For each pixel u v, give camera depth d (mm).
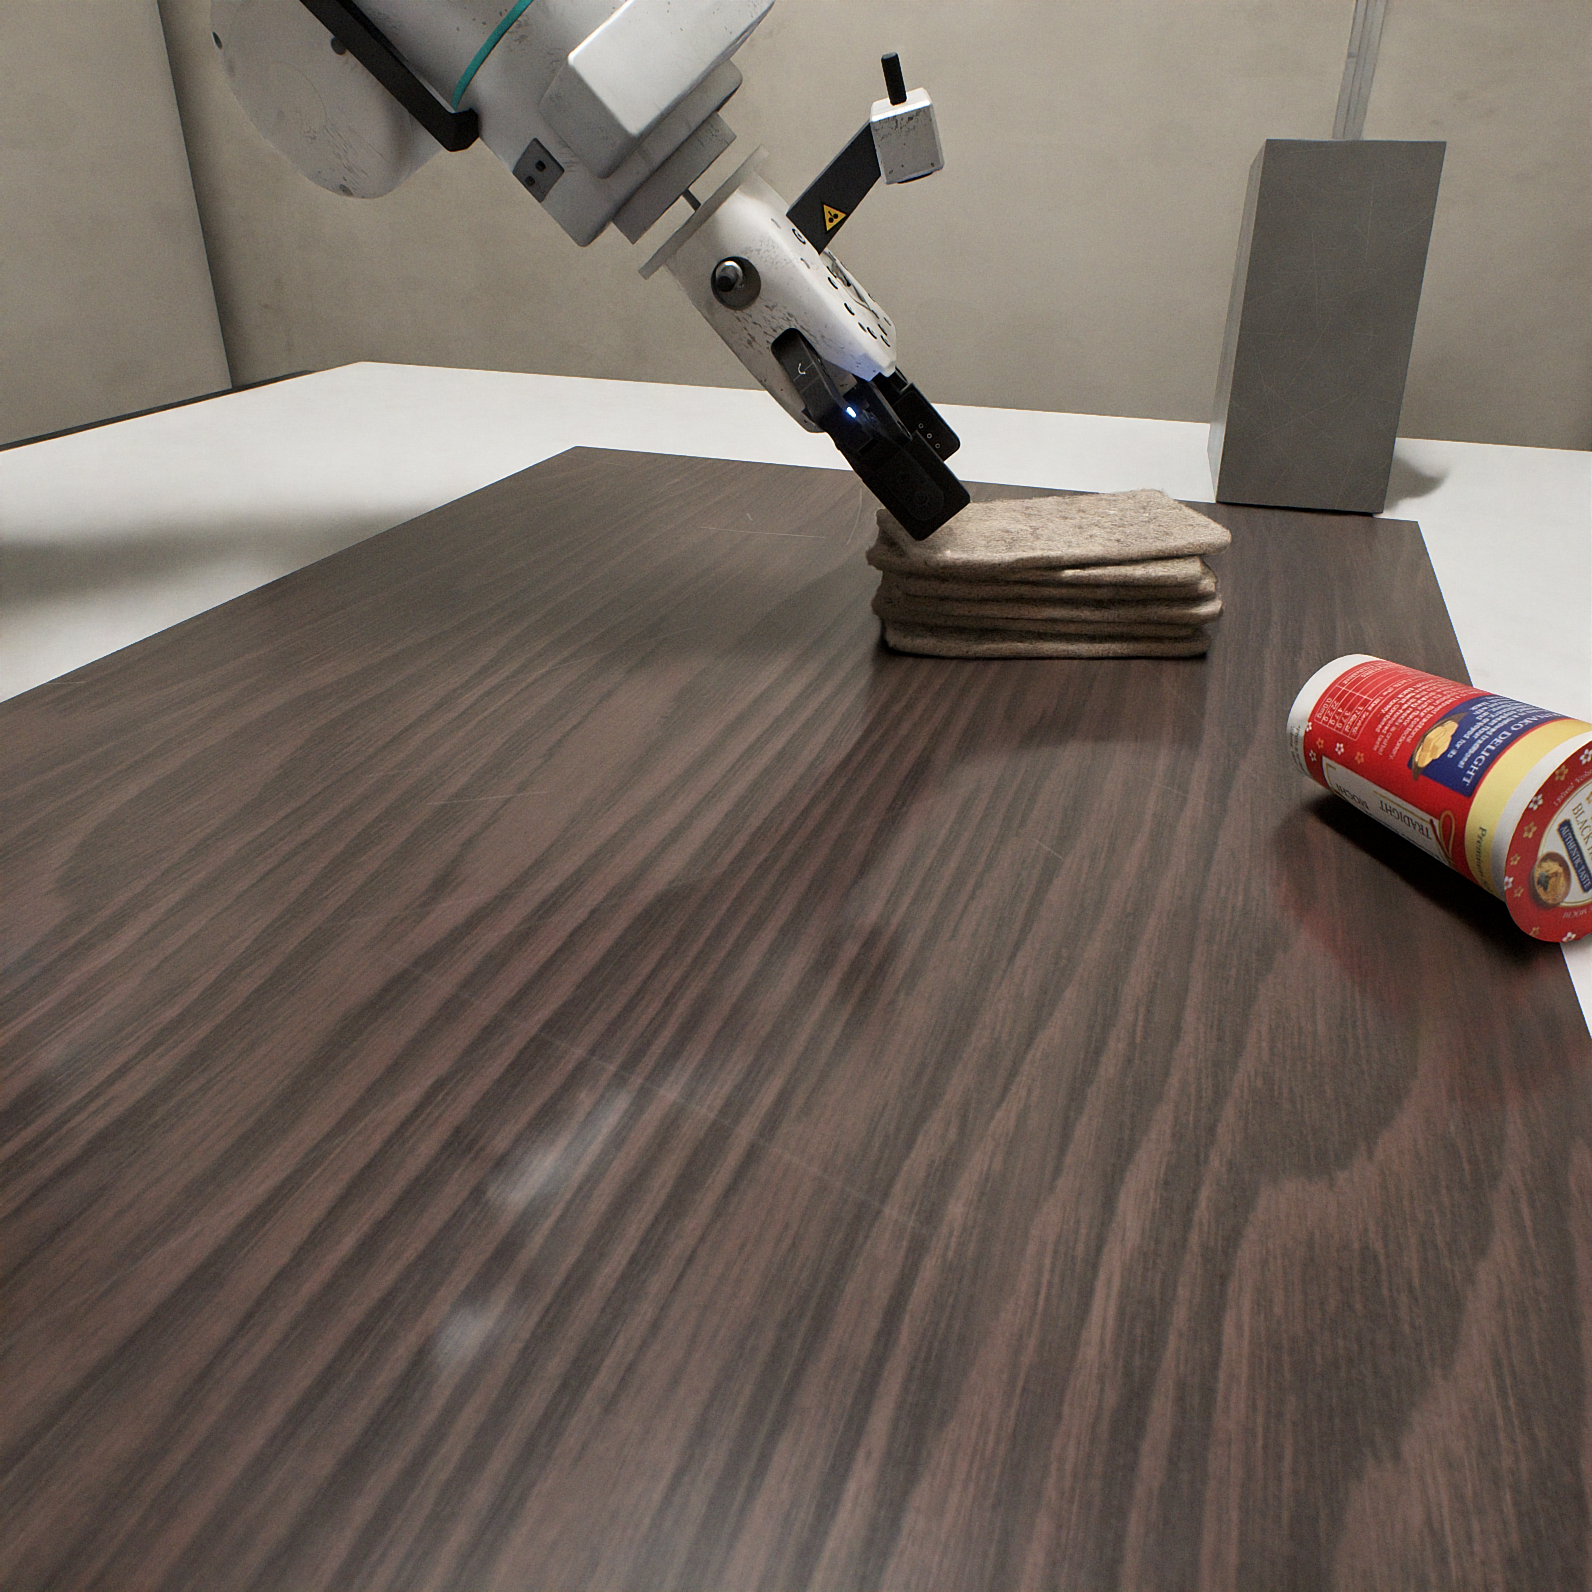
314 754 500
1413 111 1156
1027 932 395
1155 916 403
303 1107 321
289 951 382
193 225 1584
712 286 529
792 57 1306
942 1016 357
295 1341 260
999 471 925
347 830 447
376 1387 251
